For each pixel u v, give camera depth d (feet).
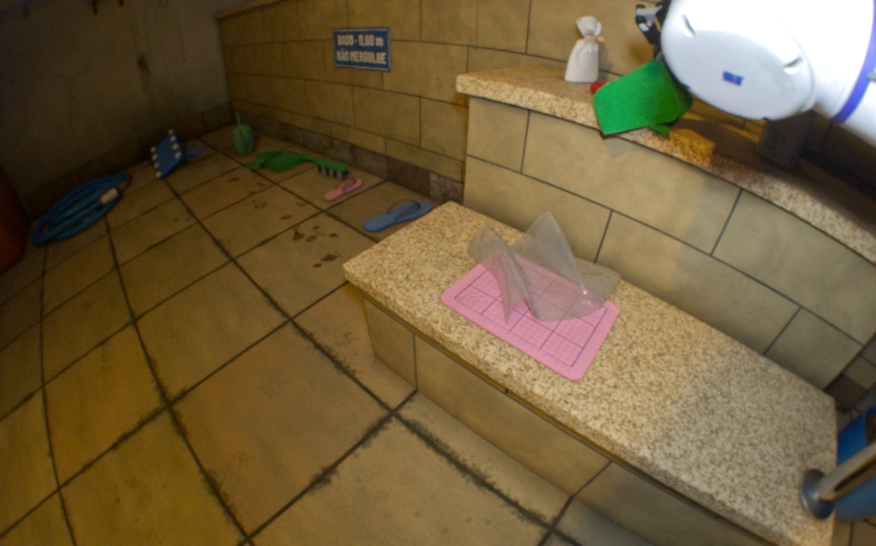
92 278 3.113
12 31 2.425
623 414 1.317
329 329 2.767
